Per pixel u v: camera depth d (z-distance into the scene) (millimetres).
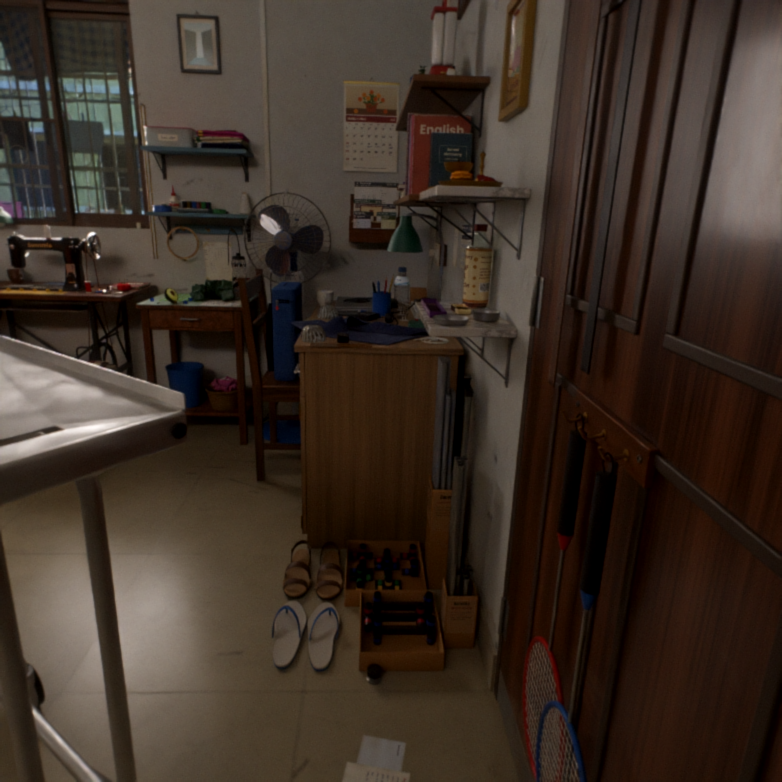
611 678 772
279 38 2794
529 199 1212
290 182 2984
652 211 682
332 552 1990
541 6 1157
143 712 1374
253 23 2772
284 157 2949
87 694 1421
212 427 3174
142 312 2735
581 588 772
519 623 1234
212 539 2095
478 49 1813
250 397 3191
